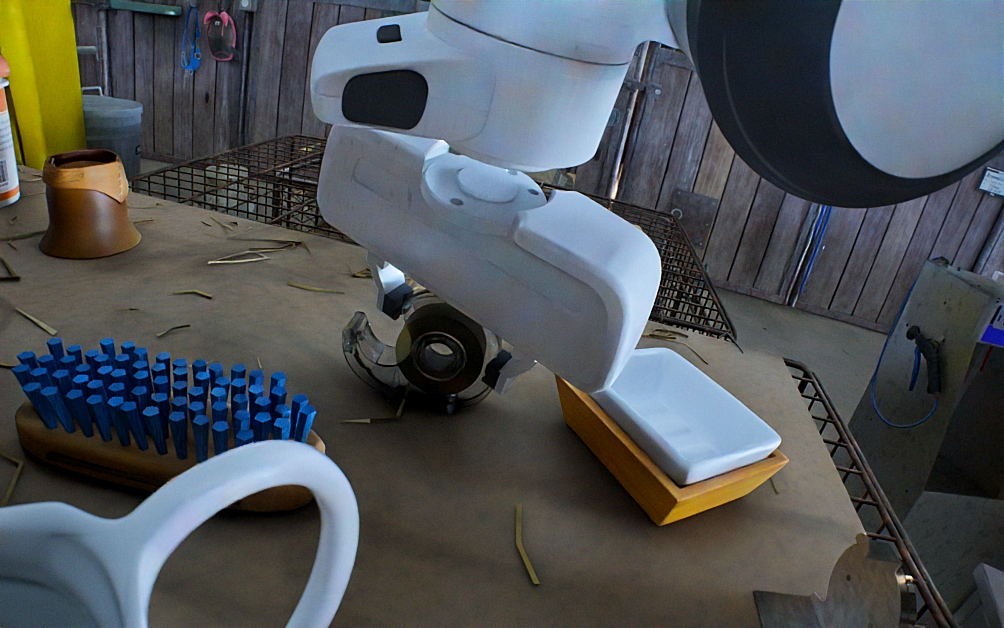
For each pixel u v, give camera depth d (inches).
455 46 7.72
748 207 121.64
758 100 4.94
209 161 137.31
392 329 17.32
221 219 22.92
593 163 121.21
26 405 9.45
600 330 9.89
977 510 40.37
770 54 4.53
